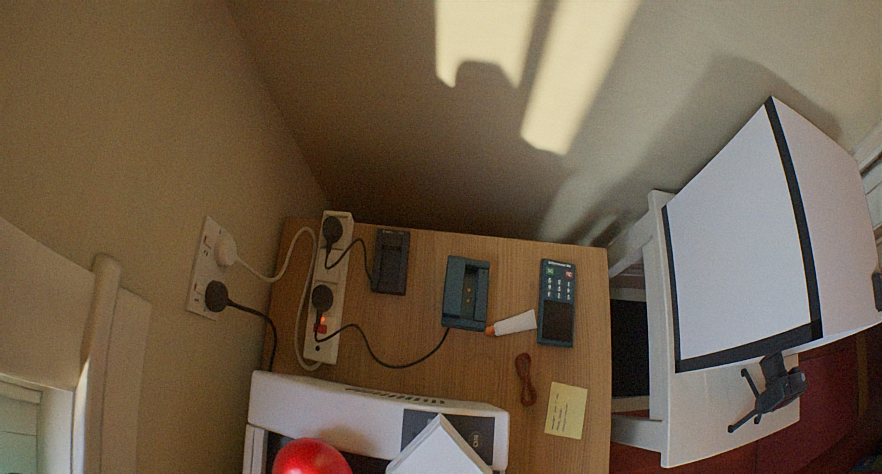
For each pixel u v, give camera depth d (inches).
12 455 3.83
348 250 22.74
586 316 22.90
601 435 20.38
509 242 24.57
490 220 37.42
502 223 37.75
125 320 9.78
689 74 16.02
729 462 42.01
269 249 24.30
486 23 16.61
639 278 47.49
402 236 23.68
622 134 22.24
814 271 9.07
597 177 27.53
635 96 18.87
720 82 15.56
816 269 9.03
